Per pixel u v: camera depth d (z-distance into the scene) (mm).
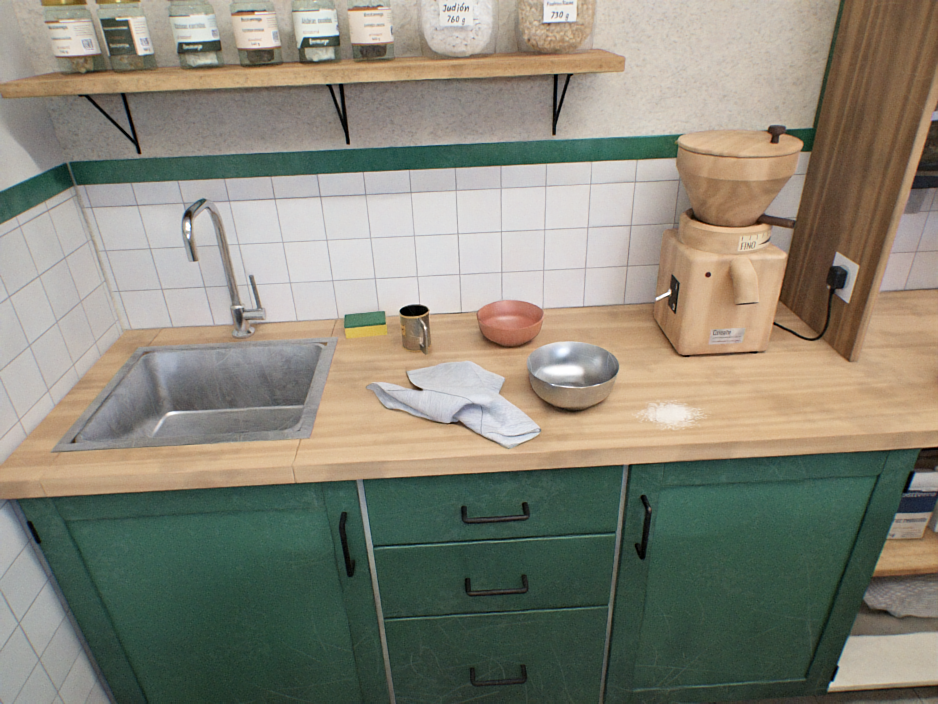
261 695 1398
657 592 1293
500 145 1374
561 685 1416
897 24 1111
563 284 1541
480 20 1147
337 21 1253
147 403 1428
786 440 1095
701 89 1343
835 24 1284
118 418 1302
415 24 1261
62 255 1323
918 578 1556
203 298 1518
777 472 1143
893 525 1389
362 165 1382
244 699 1402
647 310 1542
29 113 1247
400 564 1213
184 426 1468
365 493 1126
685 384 1249
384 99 1326
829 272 1306
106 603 1239
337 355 1400
